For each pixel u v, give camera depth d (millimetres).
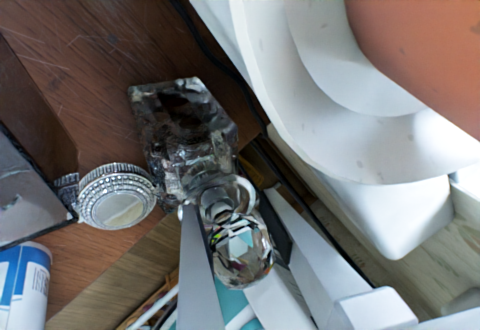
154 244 1567
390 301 94
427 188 124
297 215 127
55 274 284
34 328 213
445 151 84
